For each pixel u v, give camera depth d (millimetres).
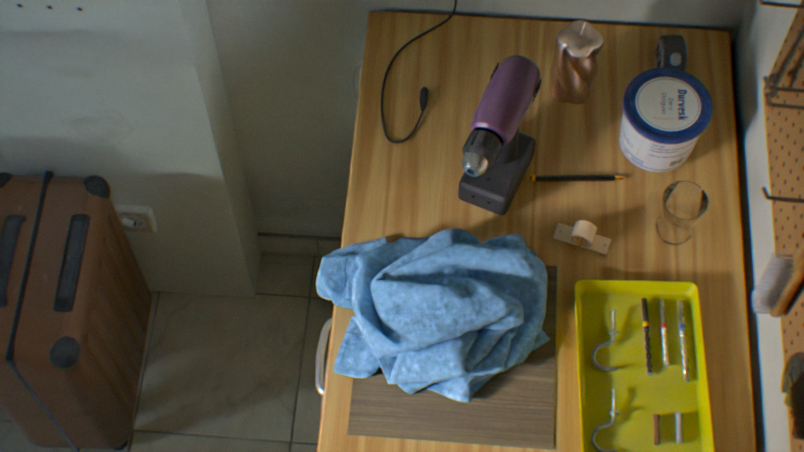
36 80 2011
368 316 1640
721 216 1765
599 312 1690
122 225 2404
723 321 1685
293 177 2454
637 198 1781
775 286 1413
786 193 1499
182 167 2218
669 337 1671
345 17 1993
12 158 2240
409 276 1661
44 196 2198
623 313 1689
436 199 1783
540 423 1614
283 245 2696
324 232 2648
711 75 1885
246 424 2542
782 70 1471
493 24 1937
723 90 1871
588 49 1751
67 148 2193
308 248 2699
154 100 2034
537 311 1668
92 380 2181
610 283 1696
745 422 1614
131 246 2514
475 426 1613
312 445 2518
